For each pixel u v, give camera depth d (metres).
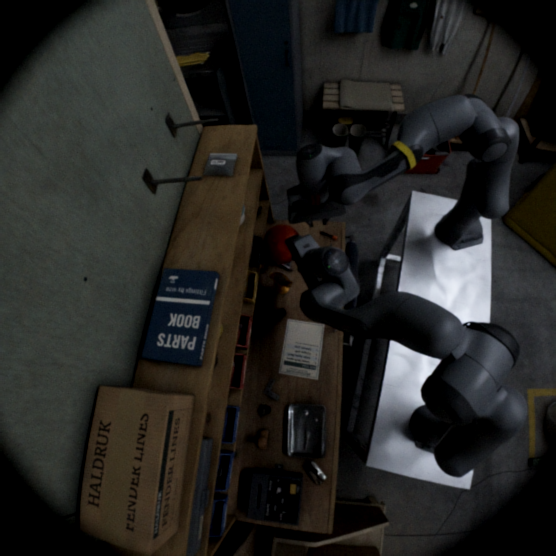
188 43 2.011
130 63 0.523
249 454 0.994
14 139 0.317
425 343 0.520
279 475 0.902
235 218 0.747
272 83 1.971
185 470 0.532
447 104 0.669
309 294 0.789
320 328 1.143
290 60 1.800
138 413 0.470
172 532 0.464
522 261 2.030
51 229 0.394
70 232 0.431
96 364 0.503
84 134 0.437
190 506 0.510
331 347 1.112
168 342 0.614
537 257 2.028
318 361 1.095
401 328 0.562
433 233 1.296
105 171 0.497
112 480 0.429
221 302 0.661
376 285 1.934
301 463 0.967
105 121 0.481
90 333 0.486
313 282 0.951
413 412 1.022
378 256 2.162
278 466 0.965
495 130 0.667
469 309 1.148
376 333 0.630
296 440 0.985
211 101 2.267
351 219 2.308
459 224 1.145
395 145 0.718
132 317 0.610
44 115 0.357
